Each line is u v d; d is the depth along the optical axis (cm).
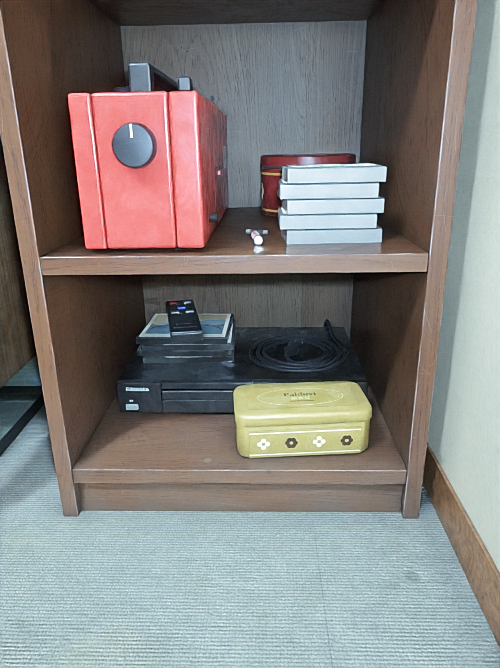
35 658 49.5
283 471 65.3
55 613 54.3
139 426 76.1
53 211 60.8
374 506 68.0
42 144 57.9
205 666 48.5
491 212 52.1
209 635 51.6
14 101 51.6
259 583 57.6
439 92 52.1
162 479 66.3
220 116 79.5
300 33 89.3
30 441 86.2
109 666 48.7
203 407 78.0
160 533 65.3
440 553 61.3
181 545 63.2
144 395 77.6
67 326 64.9
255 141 95.4
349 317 106.2
